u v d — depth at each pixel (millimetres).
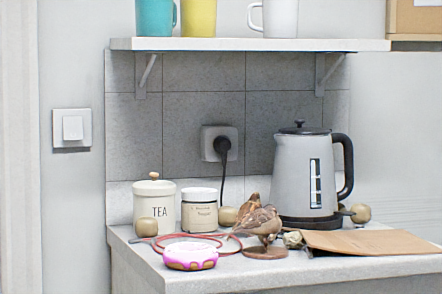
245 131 2008
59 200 1890
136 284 1715
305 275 1568
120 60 1890
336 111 2082
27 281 1868
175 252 1531
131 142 1919
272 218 1623
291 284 1560
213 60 1962
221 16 1969
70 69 1866
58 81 1860
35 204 1851
